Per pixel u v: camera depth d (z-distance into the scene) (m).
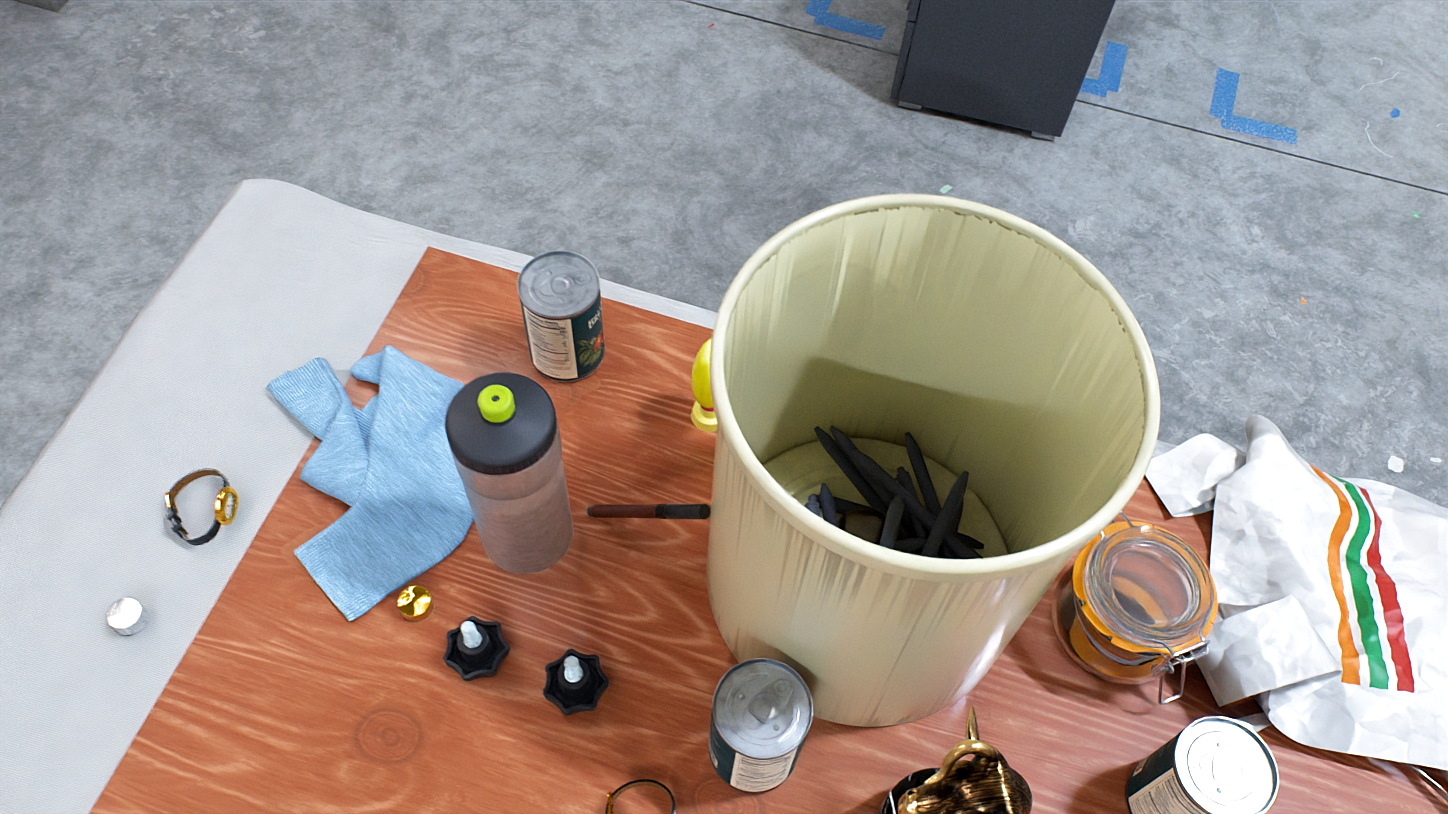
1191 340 2.036
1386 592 0.905
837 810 0.833
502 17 2.398
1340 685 0.870
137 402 0.982
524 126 2.239
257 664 0.872
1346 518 0.942
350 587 0.902
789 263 0.740
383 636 0.887
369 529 0.928
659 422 0.996
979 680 0.876
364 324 1.040
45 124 2.192
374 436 0.961
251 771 0.831
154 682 0.864
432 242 1.092
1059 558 0.619
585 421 0.994
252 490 0.950
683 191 2.169
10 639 0.871
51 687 0.858
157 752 0.835
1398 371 2.019
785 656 0.798
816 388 0.909
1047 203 2.190
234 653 0.875
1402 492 0.995
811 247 0.743
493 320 1.045
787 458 0.971
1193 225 2.176
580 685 0.840
